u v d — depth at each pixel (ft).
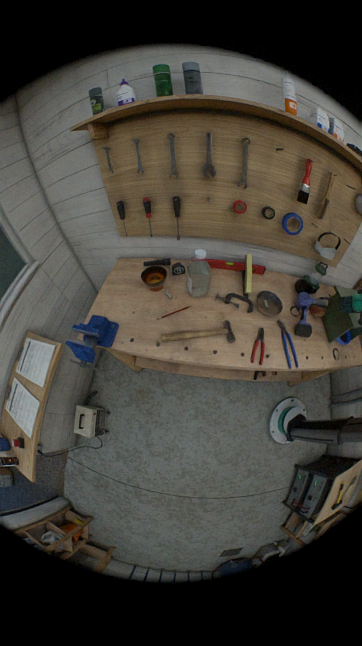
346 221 1.128
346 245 1.459
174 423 3.847
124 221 2.440
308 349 1.812
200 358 1.989
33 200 1.710
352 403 1.997
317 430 1.800
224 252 2.733
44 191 1.824
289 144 0.723
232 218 2.049
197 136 1.068
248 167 1.282
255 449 3.022
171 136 1.079
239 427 3.535
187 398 4.235
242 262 2.817
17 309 2.015
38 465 2.539
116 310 2.526
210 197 1.843
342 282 2.194
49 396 2.756
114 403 4.261
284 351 1.875
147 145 1.255
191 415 3.939
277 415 3.377
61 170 1.514
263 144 0.903
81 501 1.955
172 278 2.801
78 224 2.609
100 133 0.923
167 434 3.670
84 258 3.489
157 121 0.914
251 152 1.074
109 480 2.722
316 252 1.942
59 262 2.954
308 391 3.626
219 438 3.441
